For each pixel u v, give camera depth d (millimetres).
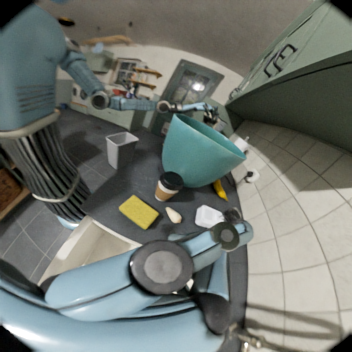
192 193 395
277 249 180
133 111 1804
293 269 92
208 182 328
